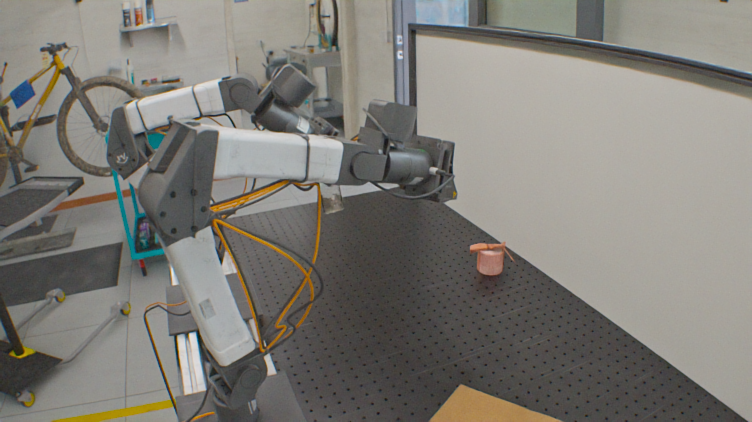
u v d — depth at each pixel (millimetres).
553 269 1151
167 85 3589
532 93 1107
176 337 986
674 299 817
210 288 593
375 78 4038
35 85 3337
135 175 878
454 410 786
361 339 986
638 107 830
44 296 2496
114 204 3818
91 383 1874
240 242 1395
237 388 639
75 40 3361
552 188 1107
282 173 615
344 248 1346
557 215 1107
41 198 1941
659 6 1501
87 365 1982
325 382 867
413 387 849
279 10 6846
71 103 3017
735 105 636
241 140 563
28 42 3196
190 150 508
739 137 641
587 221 1016
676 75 733
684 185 764
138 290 2597
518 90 1152
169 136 560
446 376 871
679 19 1437
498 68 1207
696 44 1400
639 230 881
